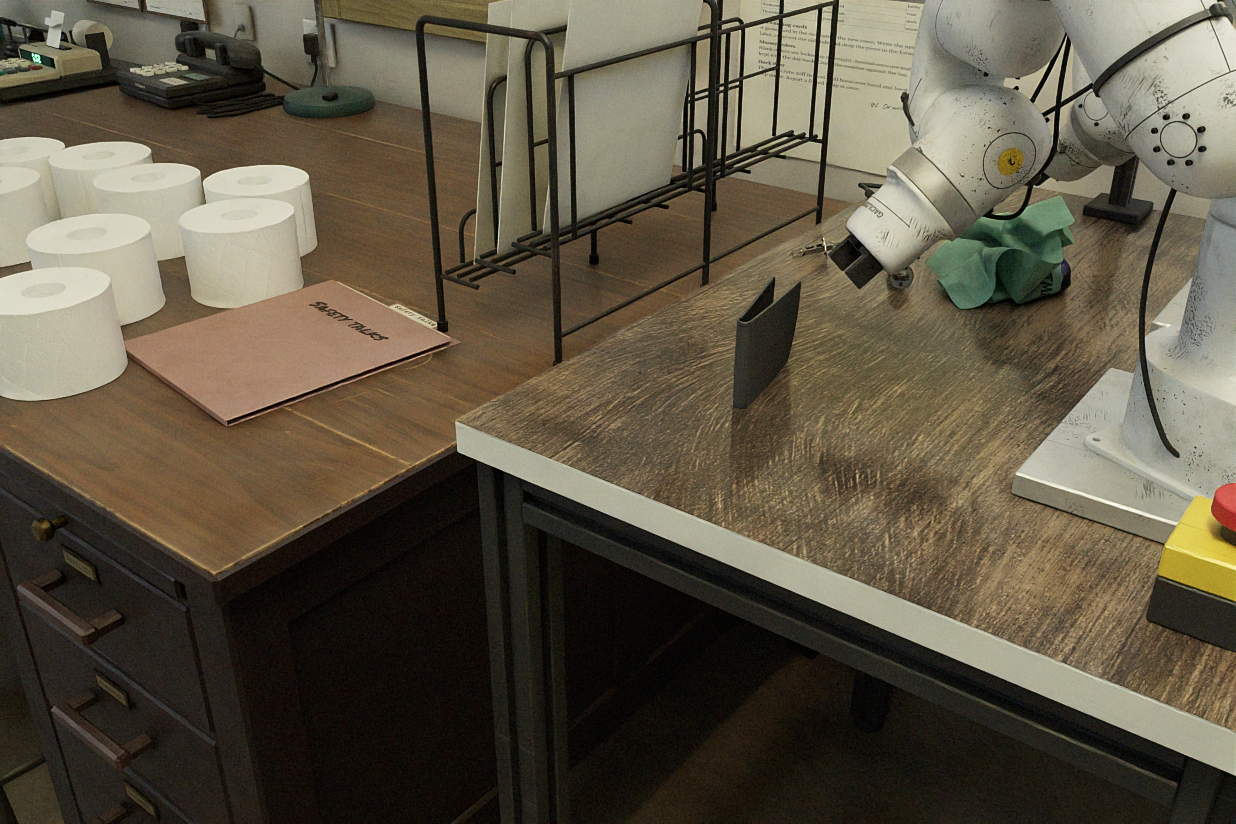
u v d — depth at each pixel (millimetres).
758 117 1796
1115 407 893
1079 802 1737
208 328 1310
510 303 1390
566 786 1104
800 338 1049
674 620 1606
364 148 1976
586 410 930
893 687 1958
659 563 850
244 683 992
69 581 1143
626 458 864
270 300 1380
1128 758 678
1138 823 1702
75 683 1243
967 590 723
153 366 1225
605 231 1611
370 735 1168
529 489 907
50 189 1631
